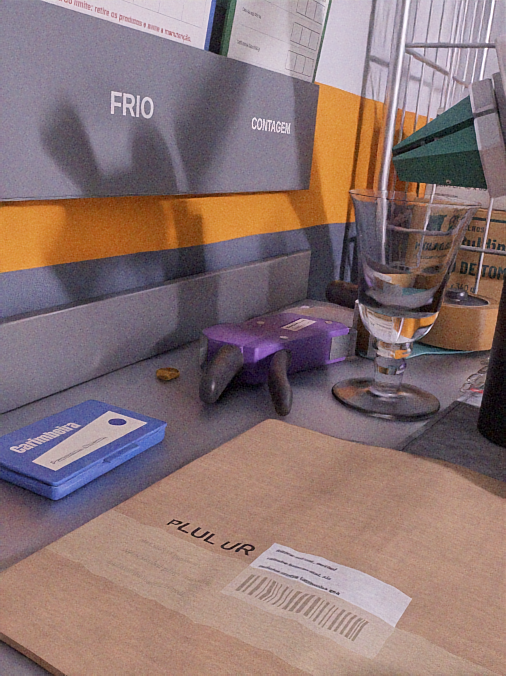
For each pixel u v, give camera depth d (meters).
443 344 0.758
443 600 0.315
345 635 0.285
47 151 0.480
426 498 0.404
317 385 0.621
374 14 1.051
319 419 0.542
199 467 0.437
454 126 0.357
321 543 0.352
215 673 0.263
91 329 0.572
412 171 0.369
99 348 0.587
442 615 0.305
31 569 0.322
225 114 0.679
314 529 0.366
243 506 0.391
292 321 0.697
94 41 0.500
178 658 0.271
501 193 0.351
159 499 0.393
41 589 0.308
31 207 0.512
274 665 0.267
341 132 1.027
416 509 0.390
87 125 0.510
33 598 0.301
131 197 0.615
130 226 0.622
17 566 0.323
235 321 0.802
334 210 1.066
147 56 0.556
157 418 0.518
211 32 0.670
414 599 0.314
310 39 0.805
